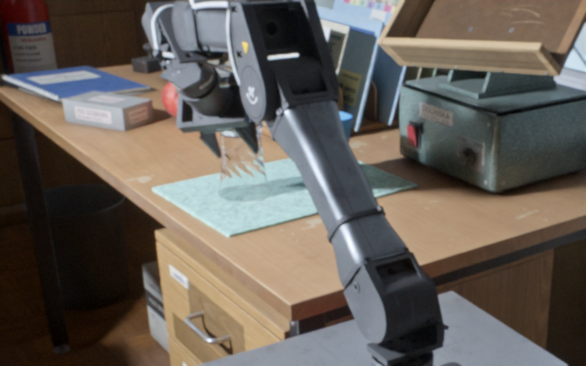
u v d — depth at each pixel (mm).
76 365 2241
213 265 1343
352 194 851
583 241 2035
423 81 1497
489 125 1333
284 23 928
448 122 1412
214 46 1002
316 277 1093
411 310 814
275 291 1054
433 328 843
